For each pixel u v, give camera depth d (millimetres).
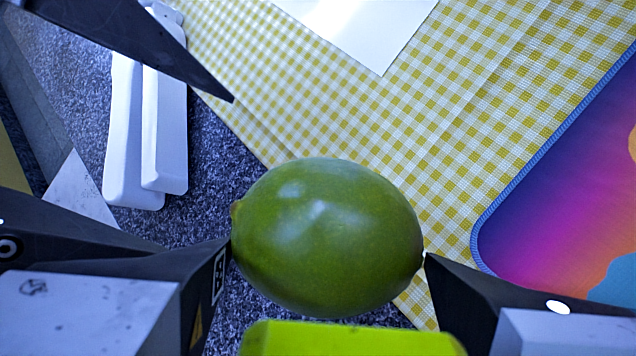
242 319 291
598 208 192
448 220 230
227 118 335
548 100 215
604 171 194
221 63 351
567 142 204
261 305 285
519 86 224
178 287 91
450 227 228
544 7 225
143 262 106
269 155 305
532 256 203
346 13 292
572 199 199
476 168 227
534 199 207
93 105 448
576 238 195
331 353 57
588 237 192
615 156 193
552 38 220
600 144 197
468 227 224
